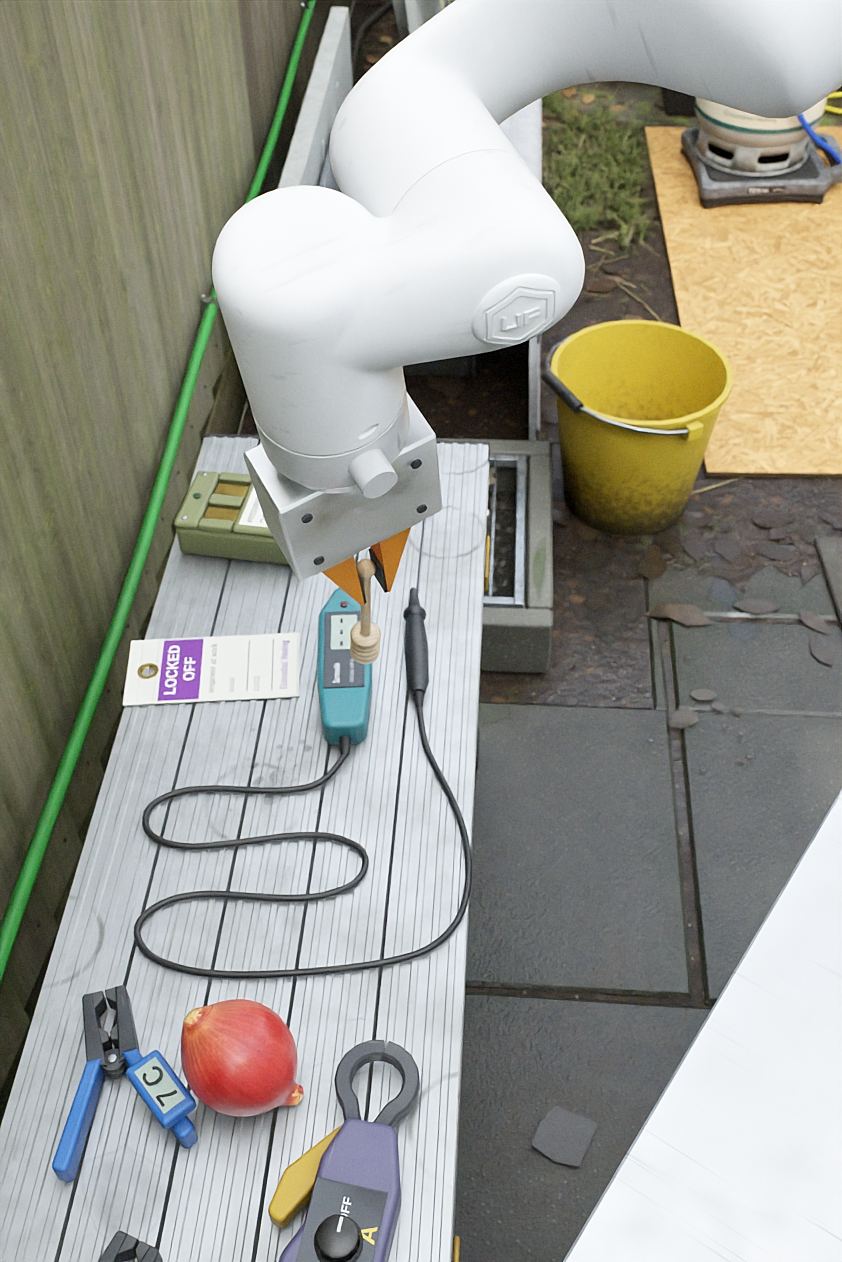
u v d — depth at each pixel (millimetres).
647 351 1951
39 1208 799
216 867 968
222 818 1001
